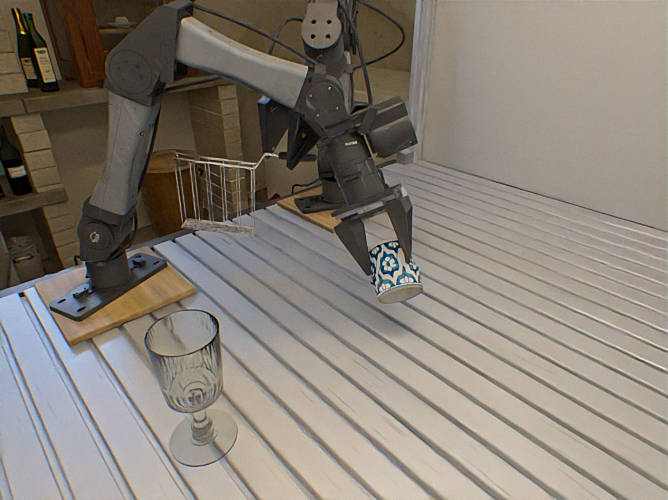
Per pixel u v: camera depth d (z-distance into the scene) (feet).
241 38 9.291
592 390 1.957
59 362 2.184
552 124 3.559
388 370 2.069
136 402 1.917
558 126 3.531
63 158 7.833
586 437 1.768
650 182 3.199
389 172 4.311
